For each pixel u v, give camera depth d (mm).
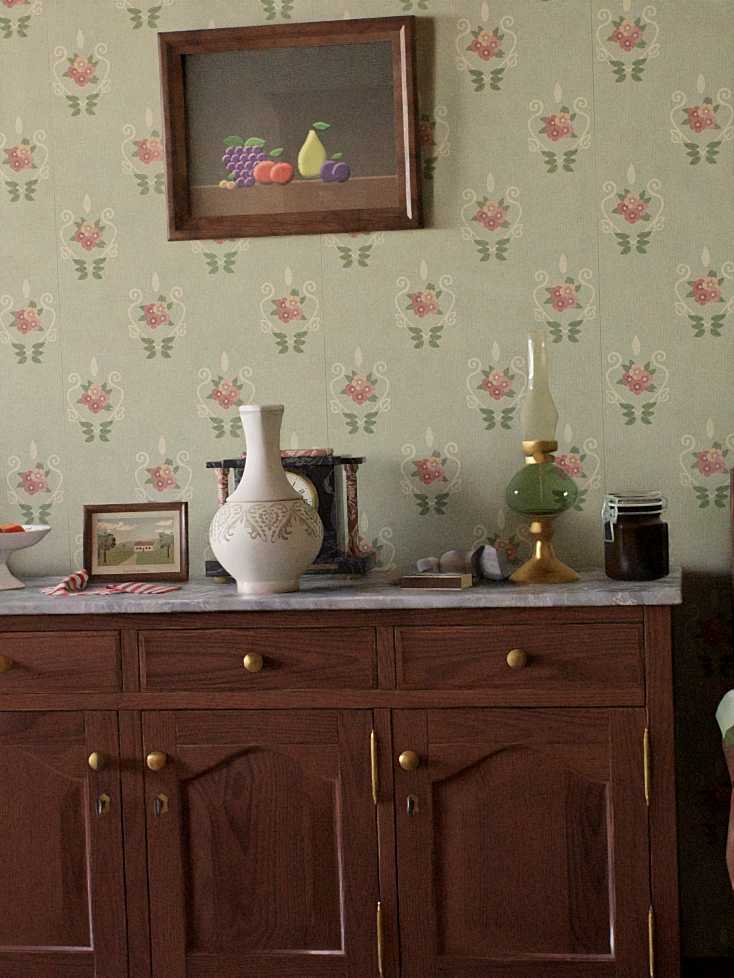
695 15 3485
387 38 3555
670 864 3119
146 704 3251
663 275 3521
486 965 3179
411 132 3553
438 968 3193
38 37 3692
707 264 3507
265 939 3244
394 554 3633
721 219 3498
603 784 3136
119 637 3253
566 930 3155
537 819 3152
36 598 3318
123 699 3258
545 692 3137
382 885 3201
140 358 3694
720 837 3561
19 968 3316
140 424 3702
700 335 3516
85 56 3679
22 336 3731
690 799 3566
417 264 3595
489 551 3319
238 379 3665
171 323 3680
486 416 3589
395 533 3631
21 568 3758
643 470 3547
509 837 3162
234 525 3223
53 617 3270
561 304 3555
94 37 3674
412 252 3595
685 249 3512
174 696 3242
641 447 3545
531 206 3554
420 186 3566
